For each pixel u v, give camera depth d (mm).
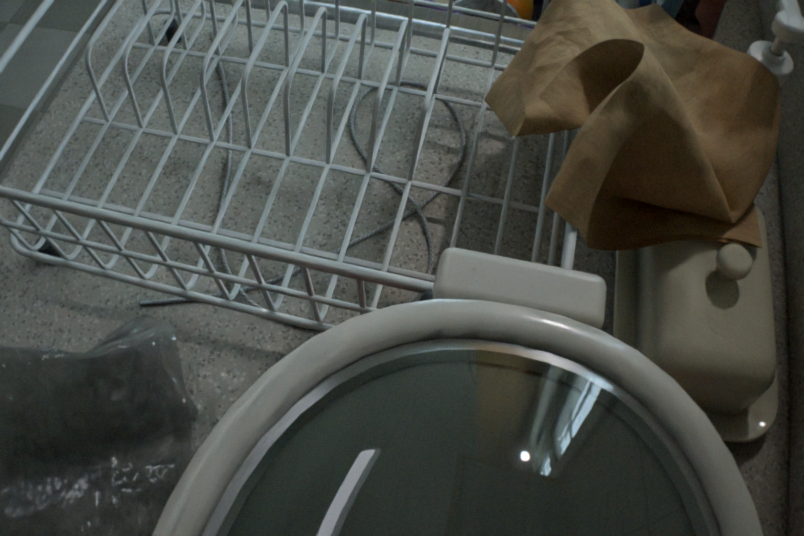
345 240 465
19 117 1709
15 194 362
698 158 389
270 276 476
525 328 260
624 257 476
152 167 519
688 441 239
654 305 427
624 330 450
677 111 369
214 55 551
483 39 592
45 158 522
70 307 459
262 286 391
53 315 456
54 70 472
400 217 476
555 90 403
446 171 525
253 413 241
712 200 408
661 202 421
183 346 449
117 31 595
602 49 399
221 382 437
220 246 351
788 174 516
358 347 254
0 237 485
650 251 455
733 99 441
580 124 392
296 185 514
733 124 438
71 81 563
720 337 396
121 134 535
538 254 463
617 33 442
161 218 473
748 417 425
